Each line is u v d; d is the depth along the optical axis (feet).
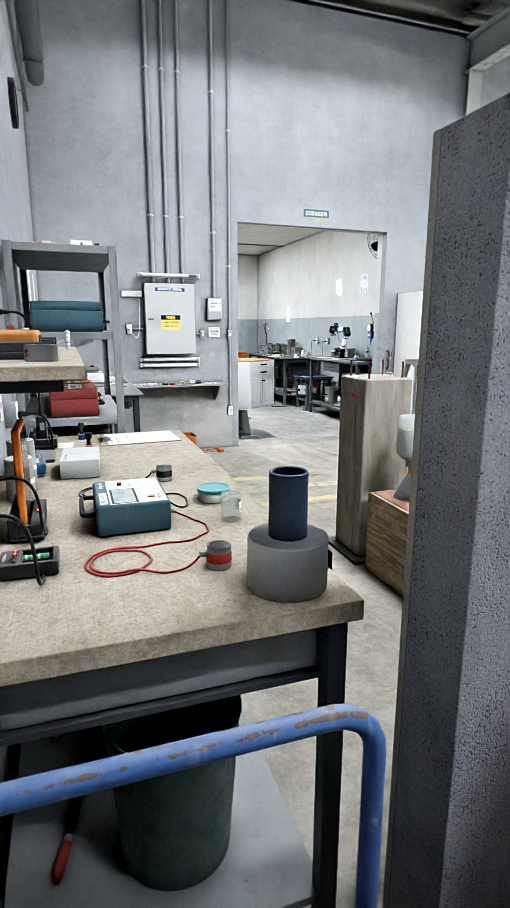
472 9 19.706
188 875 3.740
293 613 3.080
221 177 18.419
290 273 34.938
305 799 5.191
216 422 20.139
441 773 2.901
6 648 2.716
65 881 3.813
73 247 7.604
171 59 17.201
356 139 19.654
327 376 30.290
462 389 2.542
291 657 3.416
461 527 2.614
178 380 19.363
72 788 1.480
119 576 3.505
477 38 19.969
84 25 16.267
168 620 2.982
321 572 3.231
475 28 20.246
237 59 17.824
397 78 19.680
